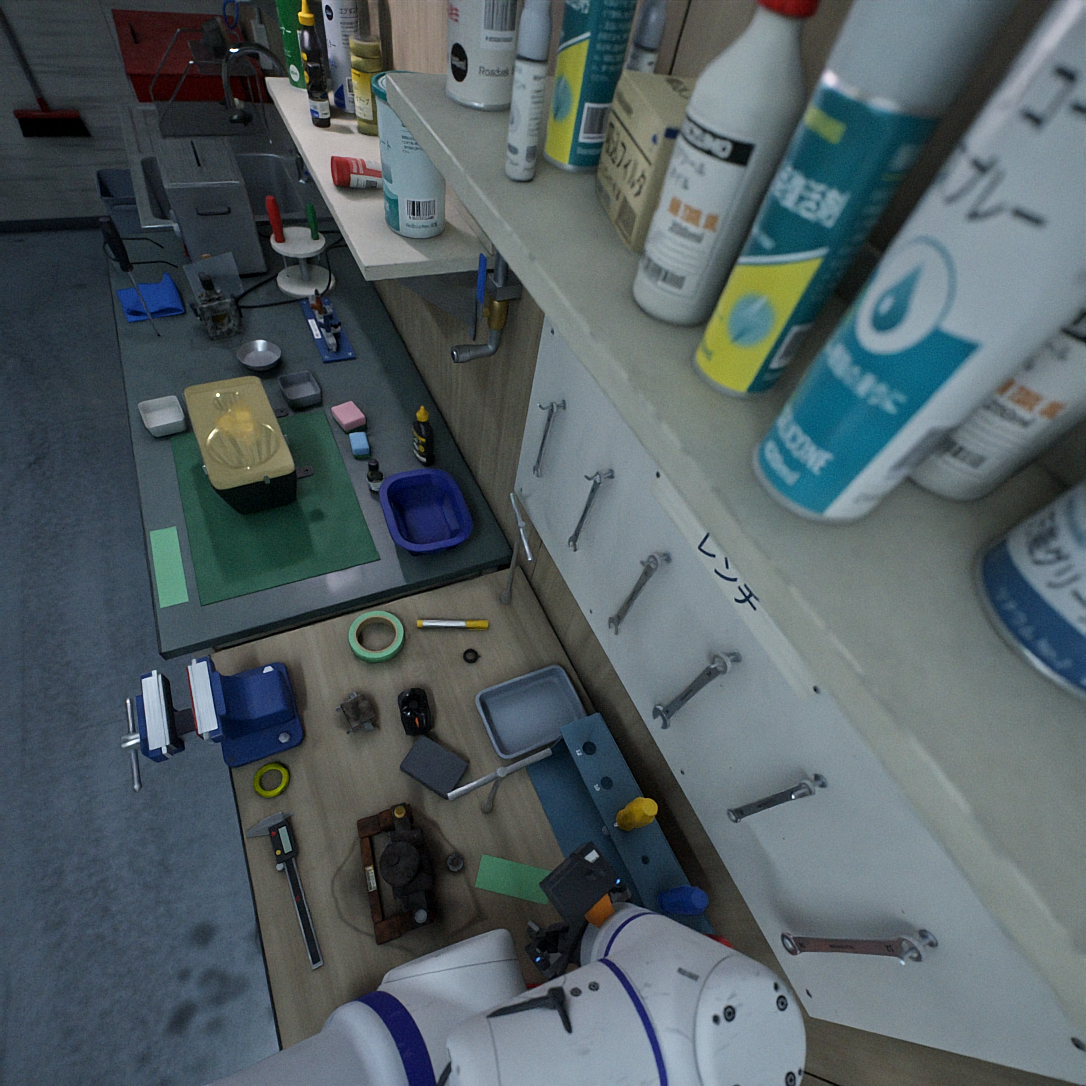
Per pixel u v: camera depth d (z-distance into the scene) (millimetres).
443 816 889
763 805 588
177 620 1009
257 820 851
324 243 1529
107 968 1392
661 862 724
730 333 277
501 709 996
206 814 1606
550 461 873
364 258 802
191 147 1480
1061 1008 380
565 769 953
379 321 1573
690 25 434
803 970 646
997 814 190
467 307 995
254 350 1411
